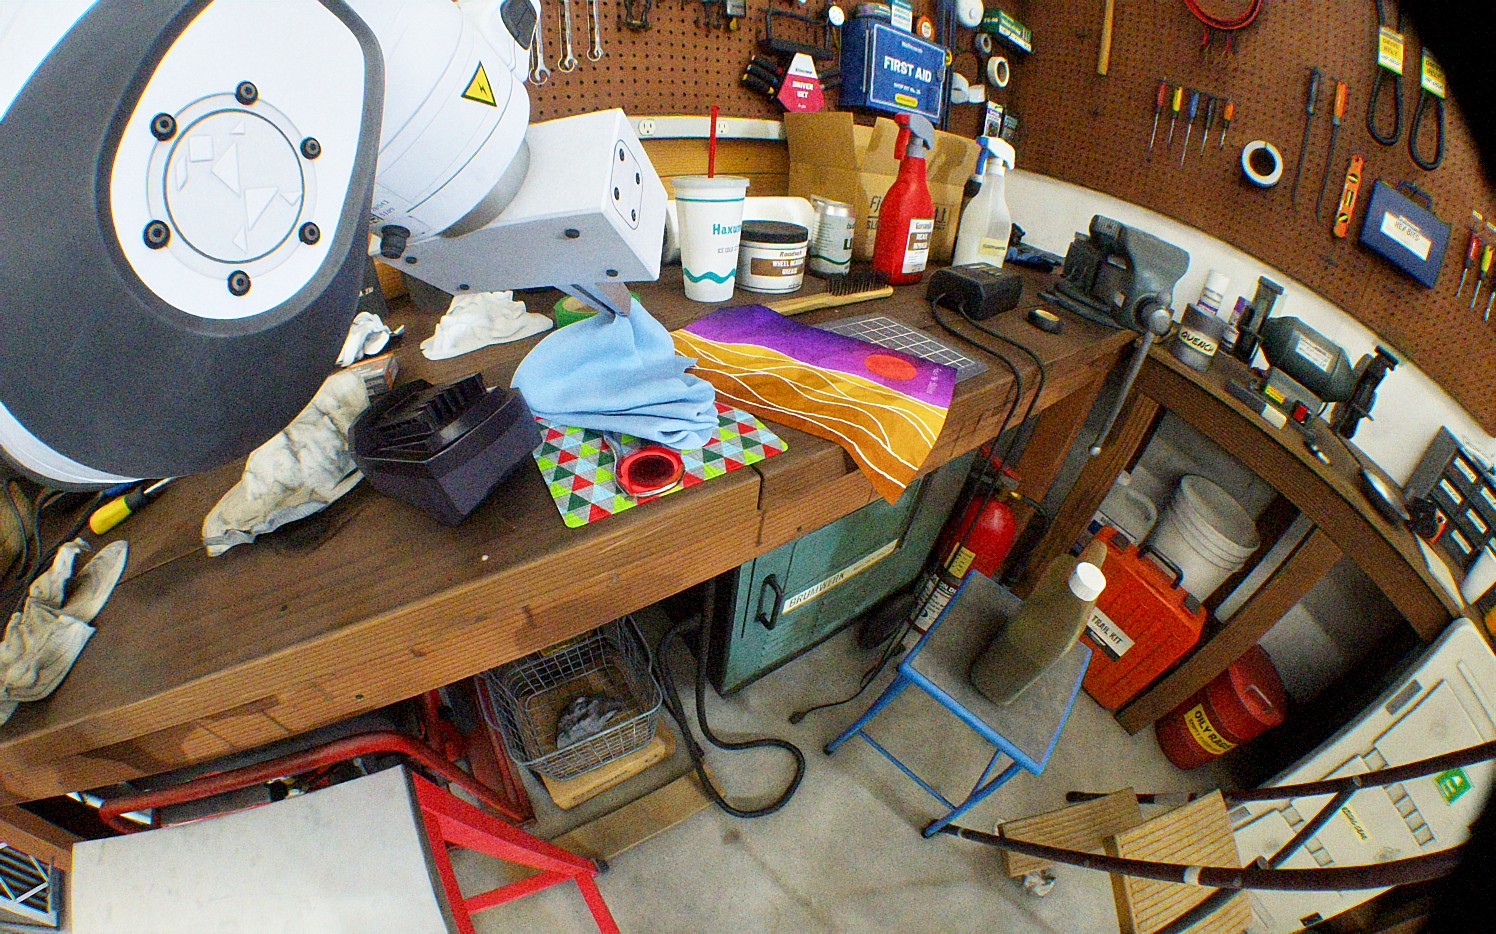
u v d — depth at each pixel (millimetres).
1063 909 589
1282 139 356
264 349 60
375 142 68
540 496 311
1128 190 844
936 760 947
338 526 289
